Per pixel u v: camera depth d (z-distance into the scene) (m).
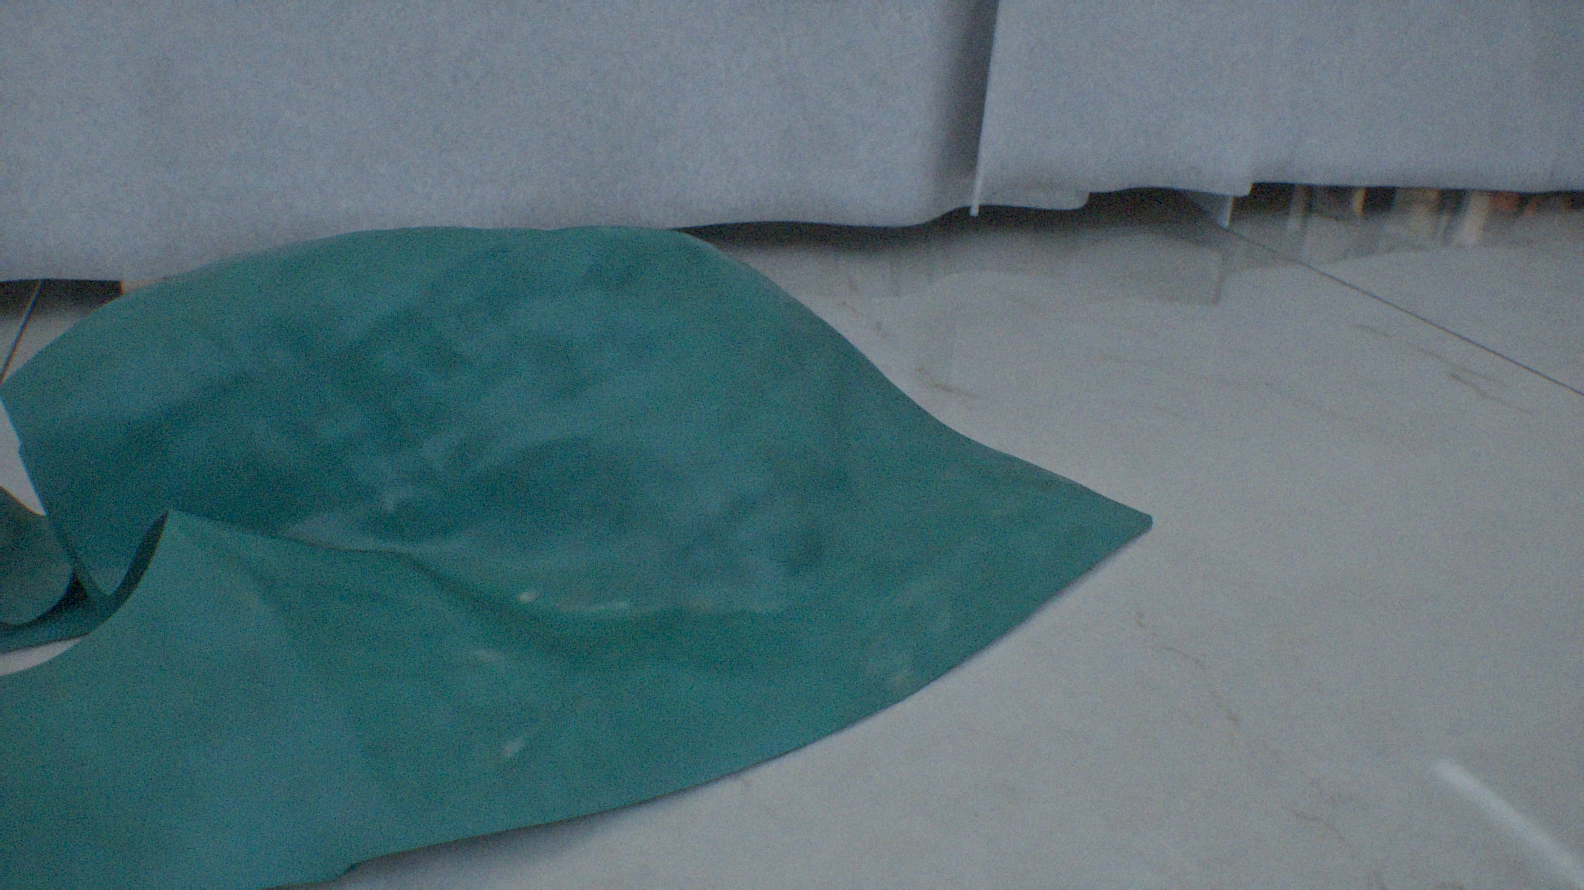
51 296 0.615
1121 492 0.485
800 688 0.351
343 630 0.301
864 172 0.713
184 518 0.300
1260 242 0.854
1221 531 0.460
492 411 0.386
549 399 0.392
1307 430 0.553
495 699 0.305
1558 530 0.475
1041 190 0.789
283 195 0.606
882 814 0.311
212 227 0.587
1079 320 0.670
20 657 0.340
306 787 0.271
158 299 0.355
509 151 0.631
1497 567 0.444
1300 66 0.844
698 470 0.399
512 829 0.283
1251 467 0.513
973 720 0.349
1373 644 0.393
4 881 0.245
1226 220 0.843
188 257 0.581
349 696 0.286
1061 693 0.363
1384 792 0.325
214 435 0.354
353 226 0.620
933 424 0.516
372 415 0.379
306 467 0.372
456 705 0.298
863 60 0.683
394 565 0.341
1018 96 0.743
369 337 0.374
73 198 0.549
